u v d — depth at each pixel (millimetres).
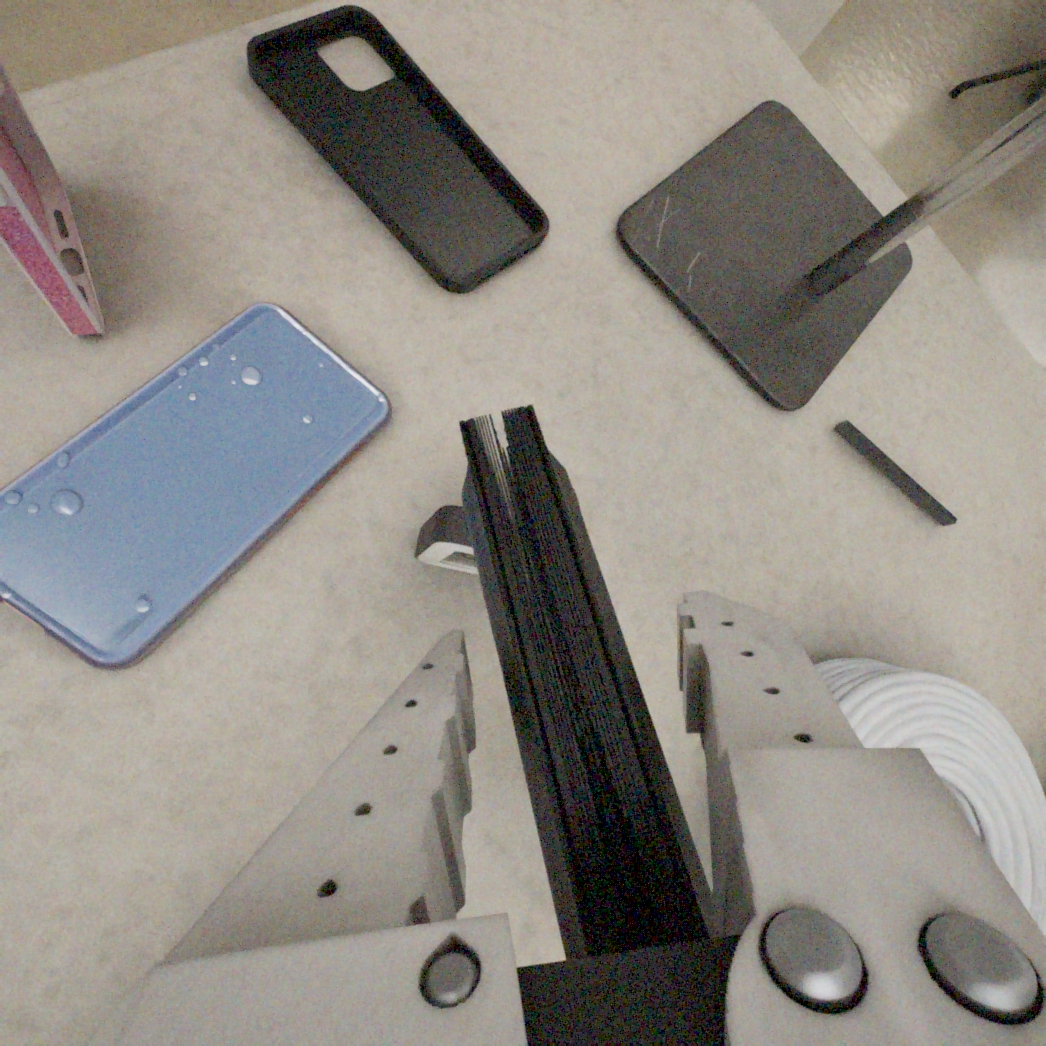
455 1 354
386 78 326
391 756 76
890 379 417
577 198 354
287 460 255
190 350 251
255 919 56
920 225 333
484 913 253
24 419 234
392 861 61
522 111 354
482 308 316
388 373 290
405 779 72
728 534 340
